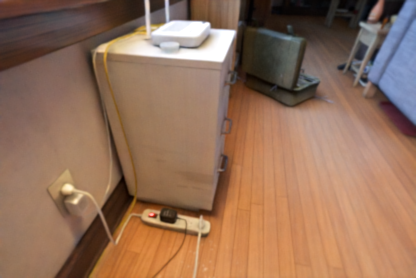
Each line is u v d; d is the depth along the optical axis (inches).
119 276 27.88
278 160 45.21
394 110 61.53
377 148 48.58
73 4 18.20
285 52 53.98
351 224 33.98
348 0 172.30
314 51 105.73
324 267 29.02
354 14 142.04
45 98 19.33
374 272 28.72
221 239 31.88
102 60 22.99
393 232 33.10
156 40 23.48
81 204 23.38
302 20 169.47
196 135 26.07
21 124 17.56
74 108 22.83
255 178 41.28
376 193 38.78
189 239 31.83
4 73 15.89
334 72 84.36
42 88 18.92
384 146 49.16
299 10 184.64
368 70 71.90
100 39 25.28
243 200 37.33
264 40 57.37
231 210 35.76
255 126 54.83
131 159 30.02
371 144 49.67
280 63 56.50
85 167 25.80
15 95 16.81
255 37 59.19
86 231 27.49
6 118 16.41
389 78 56.69
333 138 51.30
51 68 19.51
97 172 28.23
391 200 37.66
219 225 33.64
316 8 181.56
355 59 96.76
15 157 17.46
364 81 76.56
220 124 28.77
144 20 34.74
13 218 18.04
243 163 44.42
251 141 50.07
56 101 20.50
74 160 23.86
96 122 26.66
